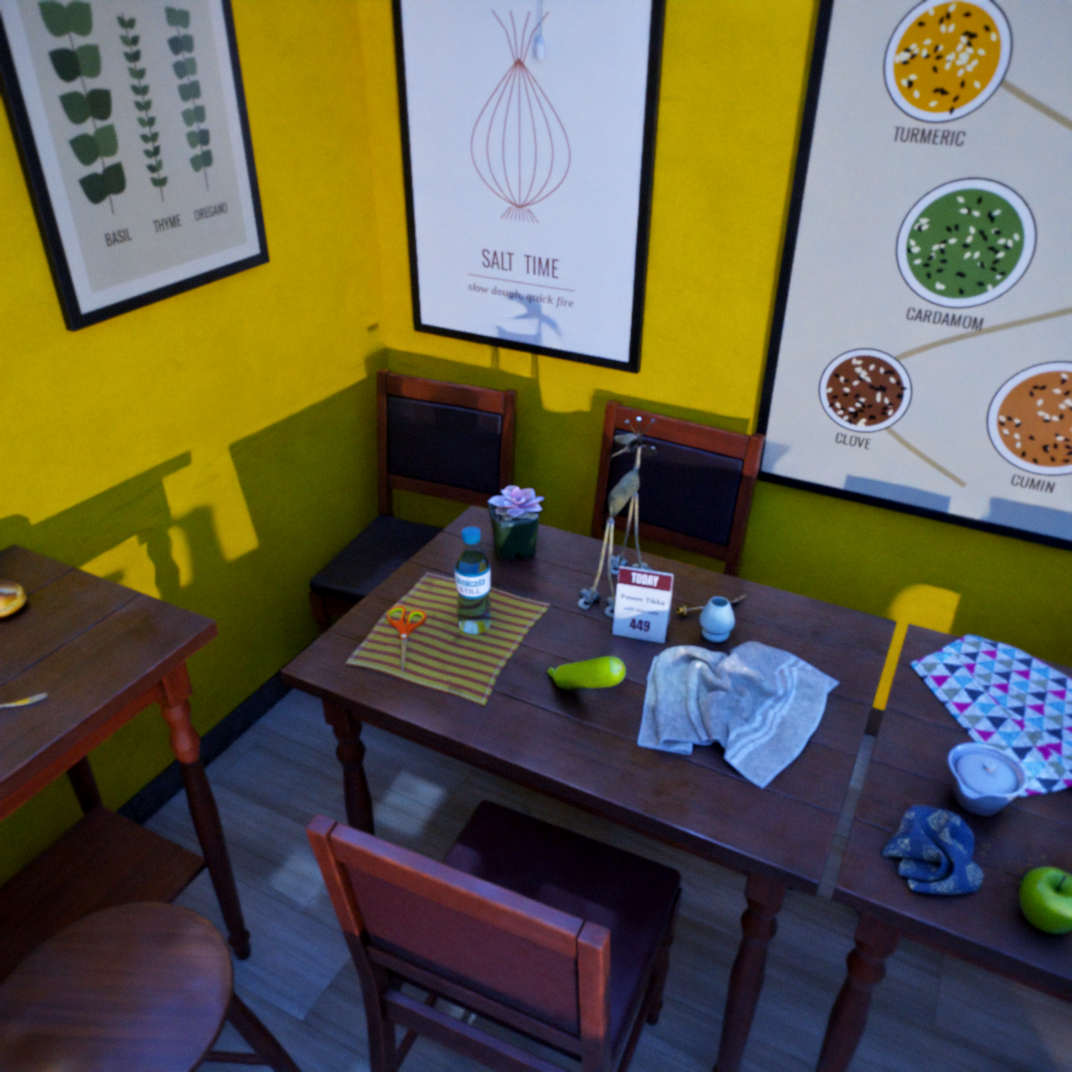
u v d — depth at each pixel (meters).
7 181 1.591
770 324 2.151
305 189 2.252
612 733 1.517
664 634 1.709
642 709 1.564
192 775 1.675
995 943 1.191
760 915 1.425
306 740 2.549
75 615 1.553
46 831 2.032
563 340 2.409
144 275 1.869
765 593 1.855
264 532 2.439
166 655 1.464
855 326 2.042
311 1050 1.821
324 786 2.406
